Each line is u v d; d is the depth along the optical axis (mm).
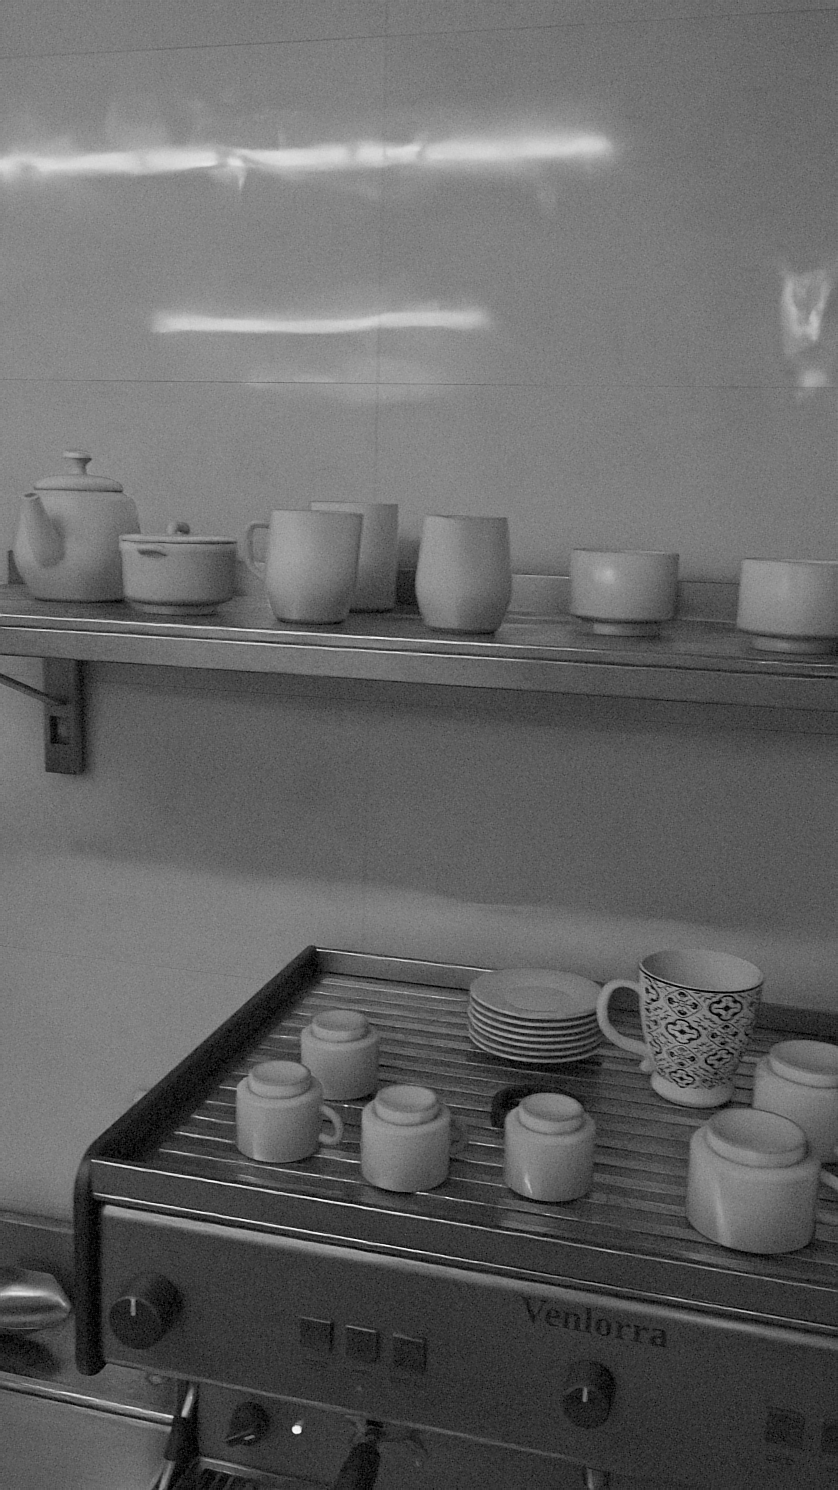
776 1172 859
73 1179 1532
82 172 1330
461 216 1240
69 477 1182
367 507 1171
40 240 1354
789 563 943
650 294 1208
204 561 1091
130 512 1203
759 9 1147
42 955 1493
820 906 1258
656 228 1197
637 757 1281
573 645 971
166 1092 1025
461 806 1335
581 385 1237
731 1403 817
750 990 1041
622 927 1312
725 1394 817
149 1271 913
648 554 1029
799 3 1138
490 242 1237
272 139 1275
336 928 1393
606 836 1301
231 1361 908
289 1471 1116
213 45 1275
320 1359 889
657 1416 832
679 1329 818
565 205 1215
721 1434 822
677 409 1218
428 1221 851
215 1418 1127
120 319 1345
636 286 1210
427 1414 875
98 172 1326
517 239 1231
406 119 1239
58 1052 1509
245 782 1393
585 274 1220
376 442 1297
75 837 1457
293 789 1380
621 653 953
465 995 1301
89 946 1476
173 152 1302
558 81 1199
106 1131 952
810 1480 812
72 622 1063
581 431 1244
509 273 1237
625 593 1033
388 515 1185
